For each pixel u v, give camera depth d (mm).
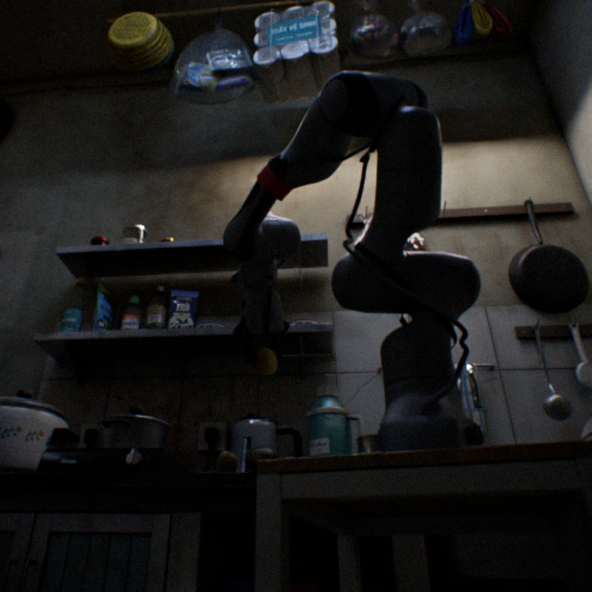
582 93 1988
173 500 1109
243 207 1166
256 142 2334
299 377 1743
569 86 2086
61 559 1082
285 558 620
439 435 692
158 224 2160
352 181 2156
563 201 1987
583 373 1593
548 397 1569
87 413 1766
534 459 570
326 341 1687
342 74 918
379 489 608
